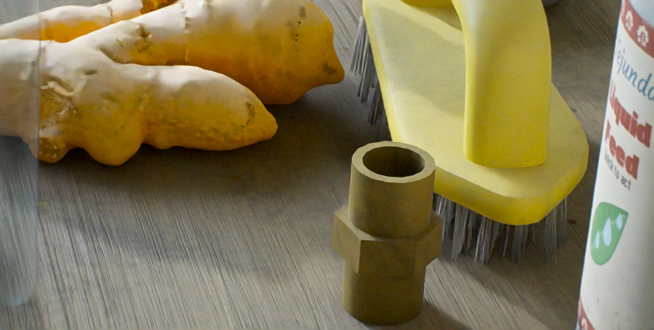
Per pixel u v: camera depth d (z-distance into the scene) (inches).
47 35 27.60
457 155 23.84
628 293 19.99
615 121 19.76
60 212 24.87
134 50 26.43
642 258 19.67
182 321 22.86
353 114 27.65
